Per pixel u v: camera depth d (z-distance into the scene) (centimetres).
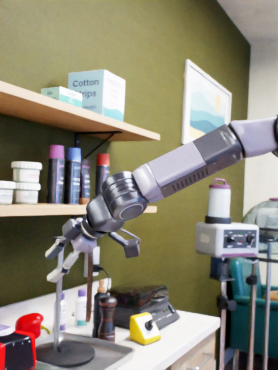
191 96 271.3
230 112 340.4
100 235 70.6
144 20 215.9
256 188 388.8
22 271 146.7
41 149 152.9
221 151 64.7
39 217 153.2
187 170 64.9
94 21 178.3
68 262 73.5
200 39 284.1
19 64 142.0
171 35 244.5
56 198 140.7
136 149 213.5
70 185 146.5
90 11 175.6
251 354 277.6
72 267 171.2
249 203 391.4
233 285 333.4
